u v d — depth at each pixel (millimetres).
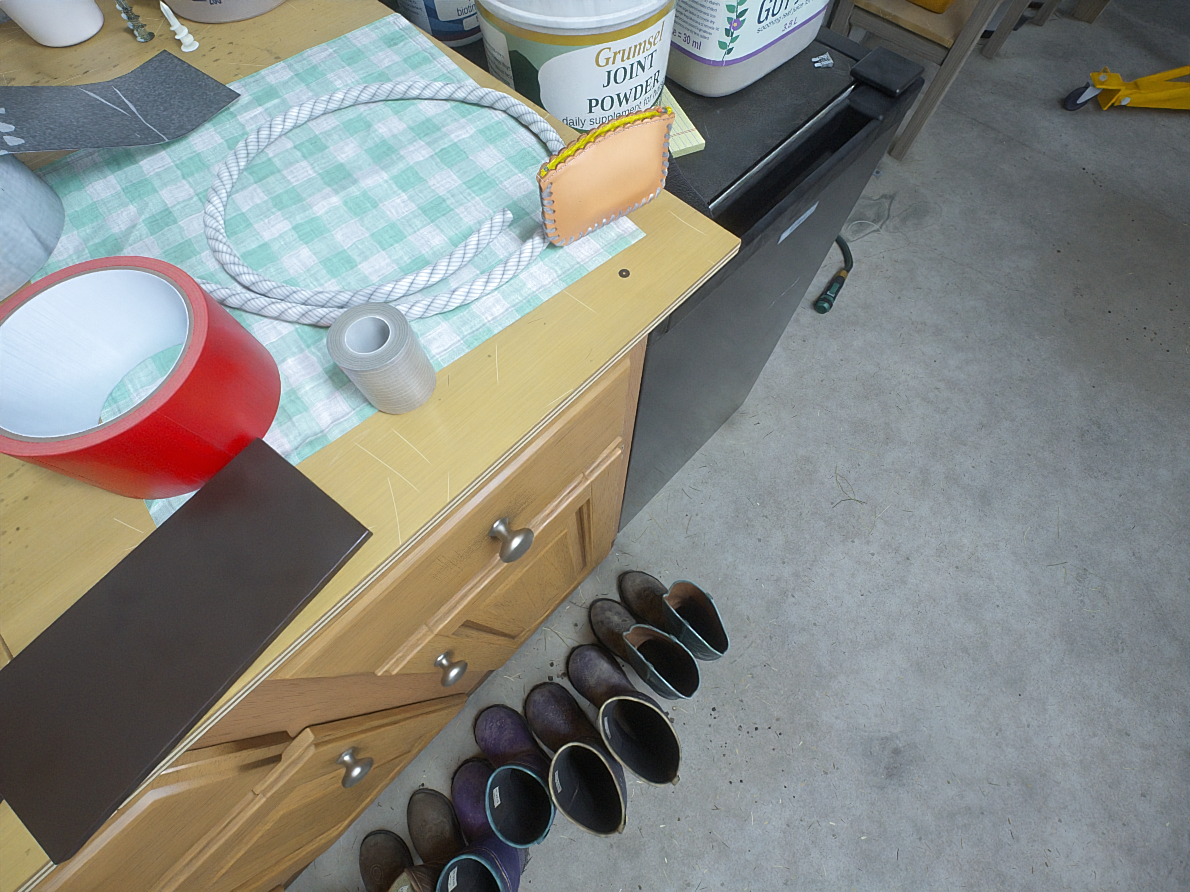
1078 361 1352
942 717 1025
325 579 251
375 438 292
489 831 863
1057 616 1100
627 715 1005
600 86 427
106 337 287
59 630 240
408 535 270
